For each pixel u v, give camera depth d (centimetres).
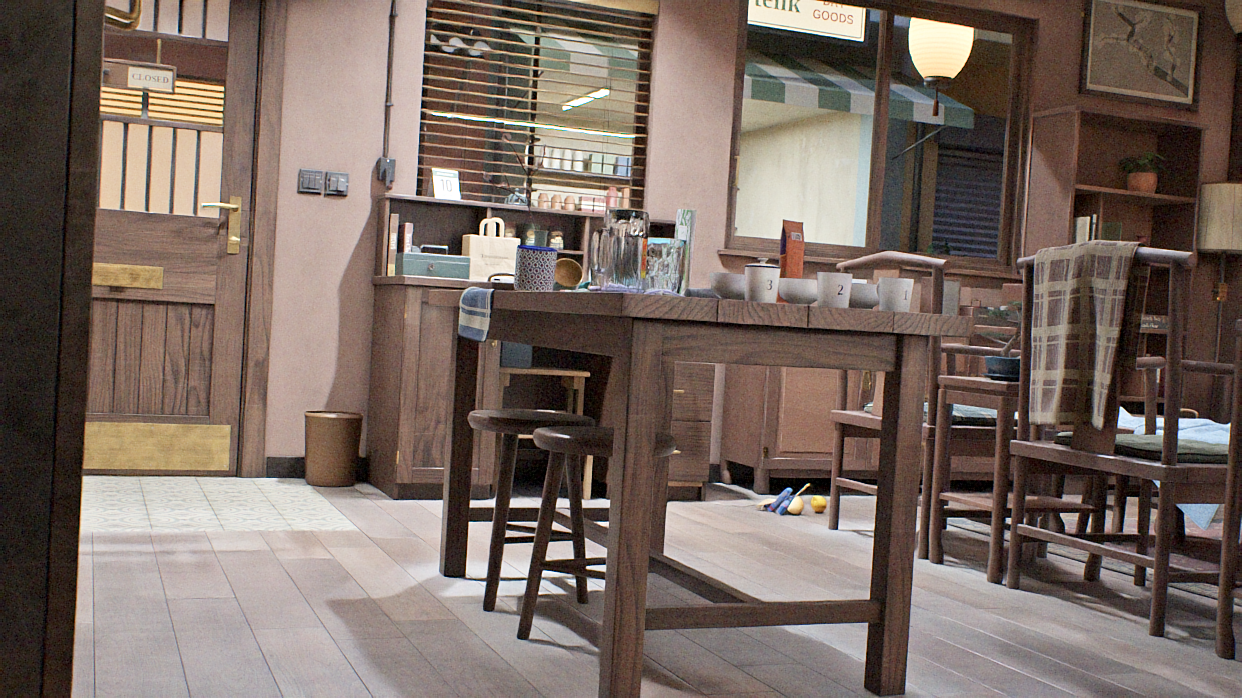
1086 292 353.1
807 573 385.7
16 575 93.3
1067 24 651.6
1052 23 648.2
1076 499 613.1
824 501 512.1
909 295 259.2
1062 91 652.6
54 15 92.4
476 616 306.2
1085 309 353.6
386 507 461.8
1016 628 329.0
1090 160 659.0
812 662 283.0
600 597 335.2
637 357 236.4
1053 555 446.2
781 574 381.4
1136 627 339.1
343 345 527.0
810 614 254.2
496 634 290.3
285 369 519.0
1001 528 386.6
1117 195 638.8
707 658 280.7
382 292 514.4
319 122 519.1
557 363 558.5
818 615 254.9
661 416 369.7
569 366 560.5
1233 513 308.8
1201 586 401.3
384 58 527.3
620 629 237.9
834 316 243.1
